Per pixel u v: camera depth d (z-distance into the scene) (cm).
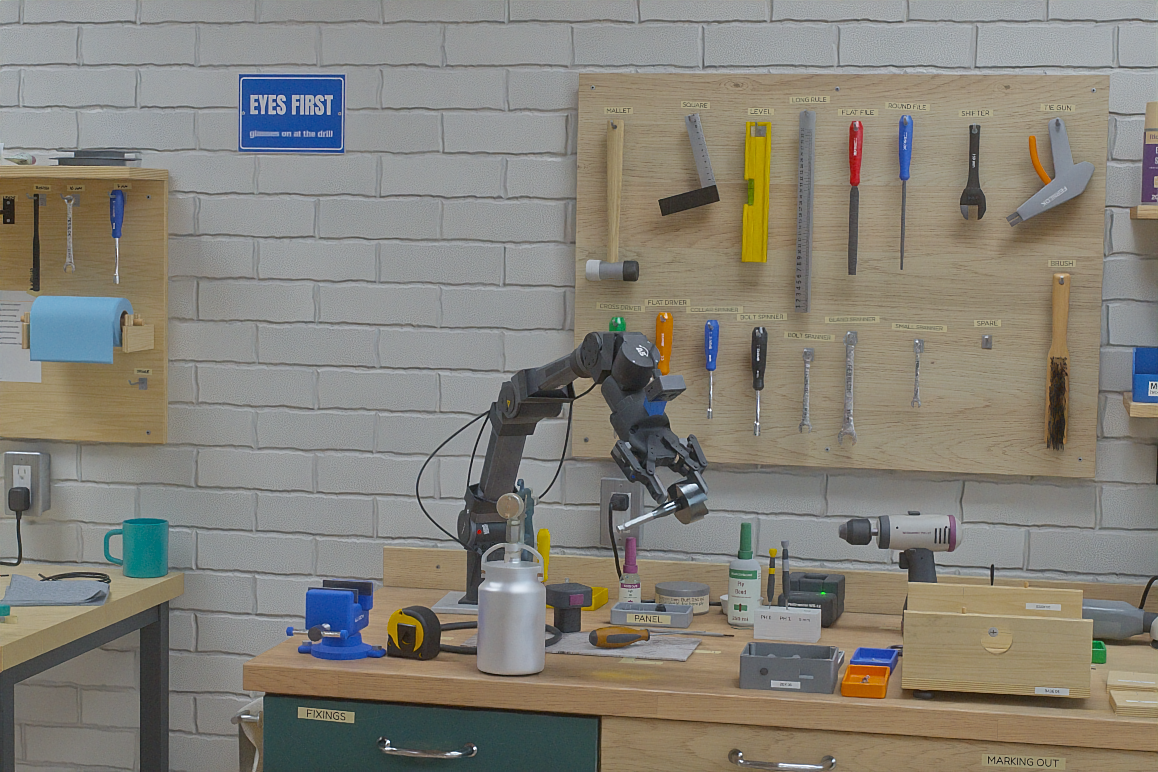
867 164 347.6
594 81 356.1
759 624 328.2
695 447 300.6
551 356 364.6
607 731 295.2
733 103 351.4
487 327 366.7
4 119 382.8
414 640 307.3
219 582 380.6
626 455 293.7
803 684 291.3
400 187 368.1
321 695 301.5
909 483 353.4
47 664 332.7
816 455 352.9
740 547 338.3
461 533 349.5
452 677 297.2
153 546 372.6
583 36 359.4
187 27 374.1
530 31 361.2
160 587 369.5
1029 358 344.4
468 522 346.6
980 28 345.5
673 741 293.3
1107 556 347.4
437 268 367.8
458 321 367.7
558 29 360.2
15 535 388.4
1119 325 344.3
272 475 377.0
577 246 358.8
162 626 375.9
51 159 381.4
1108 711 282.9
